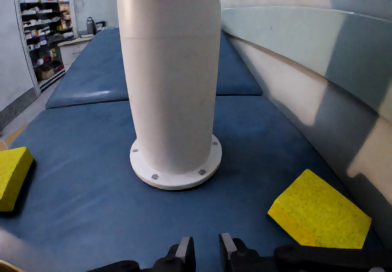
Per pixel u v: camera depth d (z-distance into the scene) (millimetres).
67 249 120
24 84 1736
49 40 2321
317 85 279
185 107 150
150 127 162
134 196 183
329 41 218
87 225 147
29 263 95
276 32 363
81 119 305
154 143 173
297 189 154
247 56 576
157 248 137
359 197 188
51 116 312
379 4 118
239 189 194
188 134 168
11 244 101
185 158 186
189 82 138
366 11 142
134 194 186
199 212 171
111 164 221
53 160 214
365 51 157
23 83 1713
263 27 417
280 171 215
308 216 129
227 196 187
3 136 1264
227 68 490
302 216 131
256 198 183
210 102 168
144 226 155
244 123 306
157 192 190
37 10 1778
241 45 614
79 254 120
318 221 123
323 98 268
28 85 1821
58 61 2825
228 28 690
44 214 144
